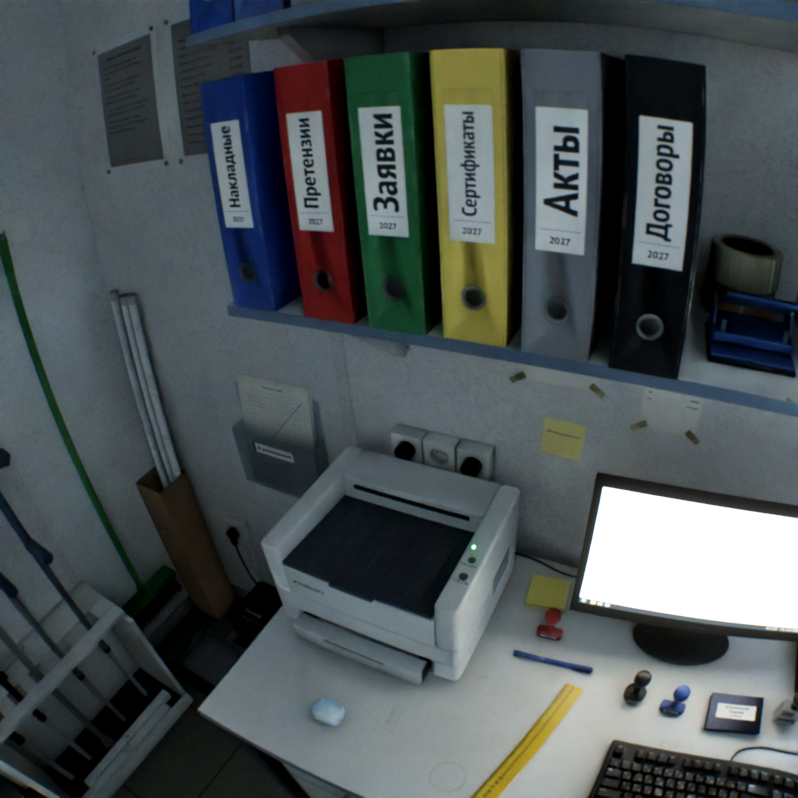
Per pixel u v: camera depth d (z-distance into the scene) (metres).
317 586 0.906
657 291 0.514
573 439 0.995
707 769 0.644
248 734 0.803
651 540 0.779
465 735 0.801
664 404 0.881
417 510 1.019
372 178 0.583
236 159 0.648
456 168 0.543
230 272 0.749
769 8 0.326
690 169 0.440
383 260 0.632
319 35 0.630
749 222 0.678
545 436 1.019
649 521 0.766
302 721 0.831
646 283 0.515
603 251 0.564
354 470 1.073
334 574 0.893
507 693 0.865
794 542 0.682
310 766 0.755
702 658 0.852
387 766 0.757
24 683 1.077
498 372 0.995
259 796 1.283
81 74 1.045
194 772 1.332
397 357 1.075
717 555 0.745
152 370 1.432
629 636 0.936
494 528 0.924
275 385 1.262
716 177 0.669
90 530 1.454
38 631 1.100
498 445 1.077
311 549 0.943
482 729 0.808
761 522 0.693
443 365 1.038
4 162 0.986
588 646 0.930
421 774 0.742
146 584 1.663
